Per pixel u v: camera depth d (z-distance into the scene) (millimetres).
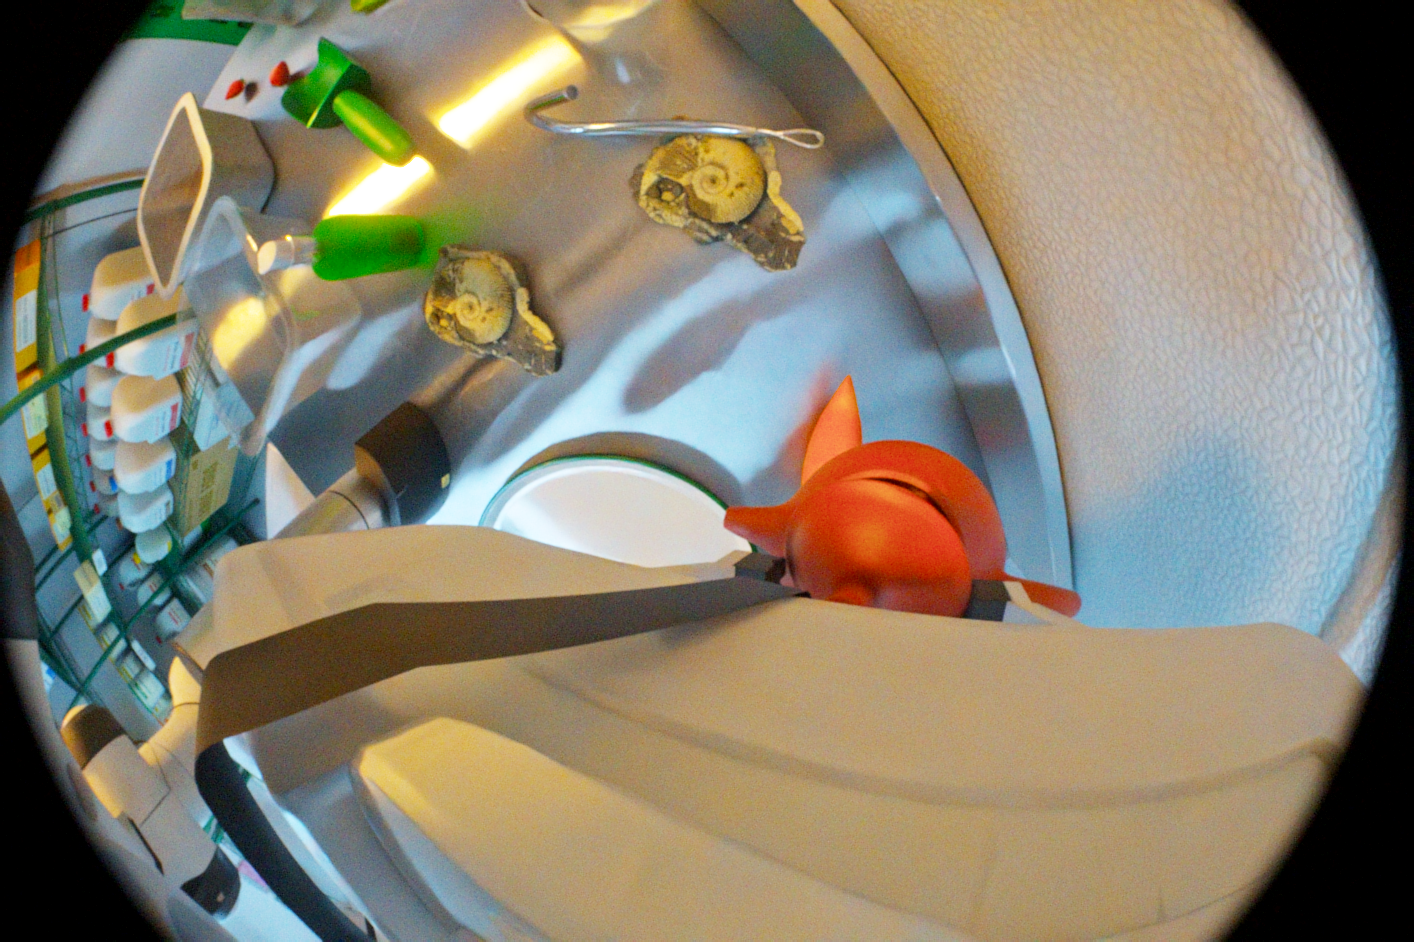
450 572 71
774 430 331
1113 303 121
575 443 338
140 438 429
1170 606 146
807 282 281
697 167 230
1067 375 189
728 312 292
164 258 160
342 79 160
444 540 89
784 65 185
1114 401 154
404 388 317
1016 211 150
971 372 262
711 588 63
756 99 223
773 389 317
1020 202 143
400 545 80
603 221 264
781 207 244
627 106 227
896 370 307
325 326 289
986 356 225
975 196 173
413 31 176
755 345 302
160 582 903
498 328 275
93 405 348
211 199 152
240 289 262
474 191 250
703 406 323
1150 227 77
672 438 335
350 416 328
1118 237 97
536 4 181
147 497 576
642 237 270
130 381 380
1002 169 138
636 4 186
